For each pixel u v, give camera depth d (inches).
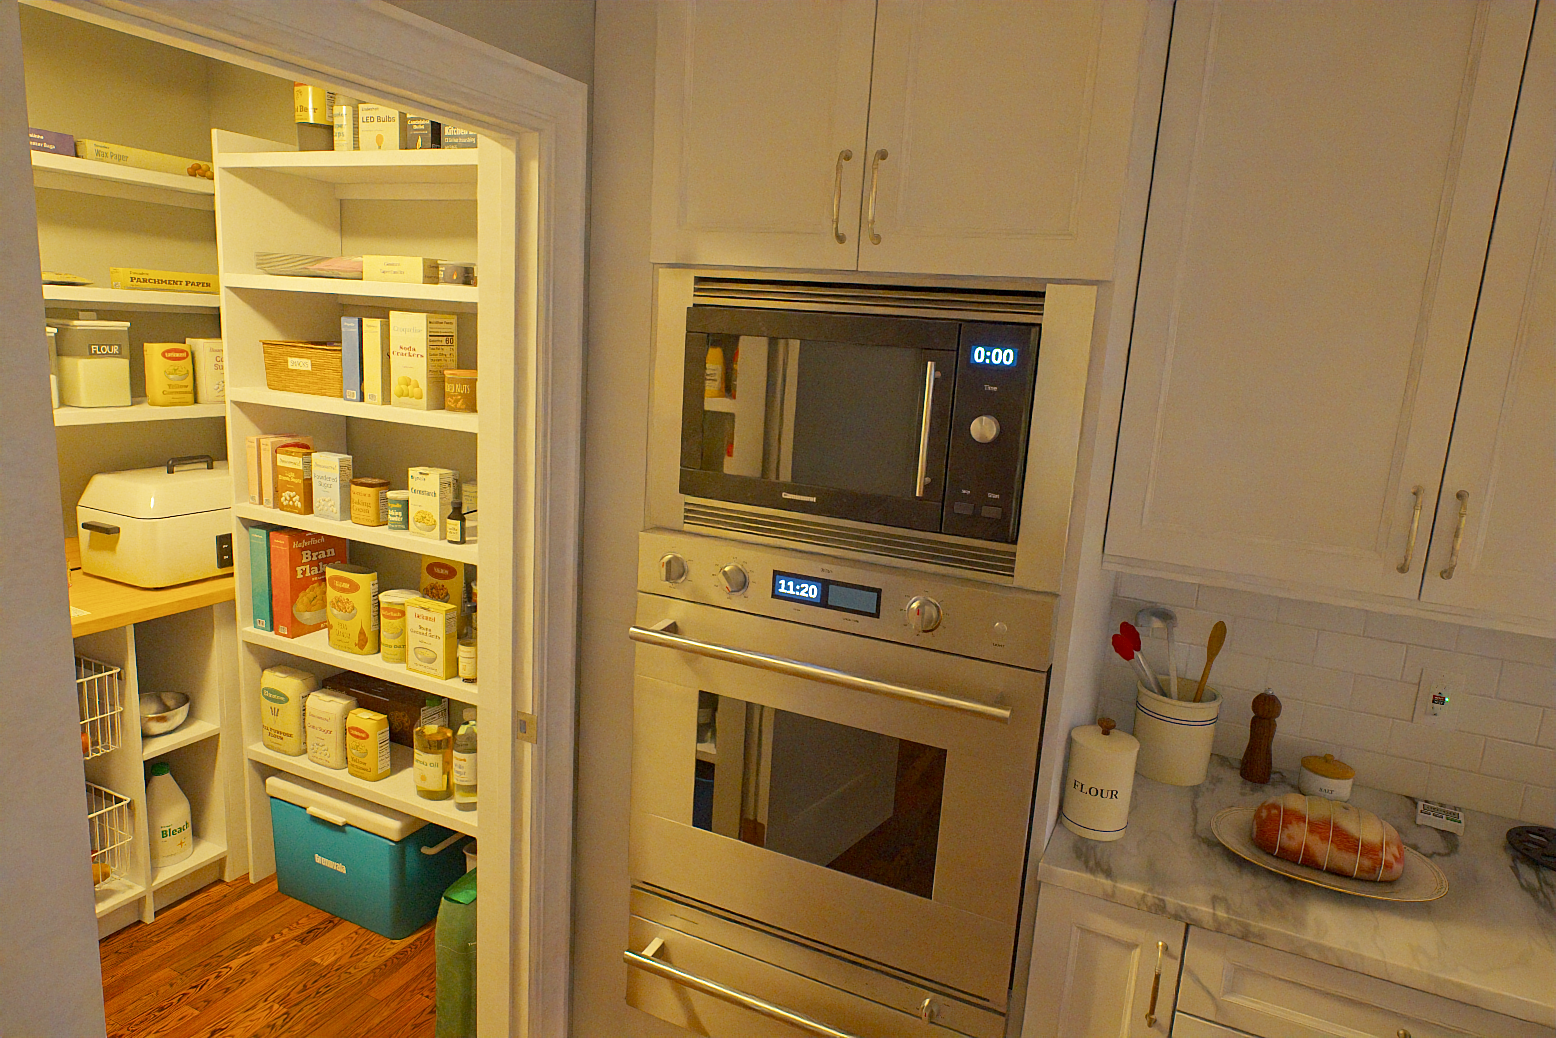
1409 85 58.48
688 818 72.64
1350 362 61.94
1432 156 58.53
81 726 106.28
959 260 59.16
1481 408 59.15
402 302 110.10
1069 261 56.49
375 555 119.20
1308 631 76.41
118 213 111.78
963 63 57.61
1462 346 59.07
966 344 58.69
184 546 106.73
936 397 59.97
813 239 62.90
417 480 95.56
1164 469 67.61
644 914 76.48
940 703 59.51
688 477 68.38
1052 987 63.82
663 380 69.40
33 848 39.97
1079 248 56.15
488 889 77.42
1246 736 79.54
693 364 66.83
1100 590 72.96
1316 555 64.16
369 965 102.34
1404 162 59.16
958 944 64.79
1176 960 60.09
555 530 71.21
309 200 109.08
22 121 36.38
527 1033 78.05
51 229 105.87
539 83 63.10
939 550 62.98
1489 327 58.37
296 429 111.67
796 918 69.93
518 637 72.06
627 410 71.88
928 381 58.26
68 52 104.98
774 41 62.31
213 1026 92.52
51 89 104.03
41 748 39.82
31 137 95.75
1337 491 63.35
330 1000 96.91
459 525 93.96
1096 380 57.65
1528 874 64.69
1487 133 57.00
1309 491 64.04
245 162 97.37
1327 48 59.92
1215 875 62.05
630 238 69.54
